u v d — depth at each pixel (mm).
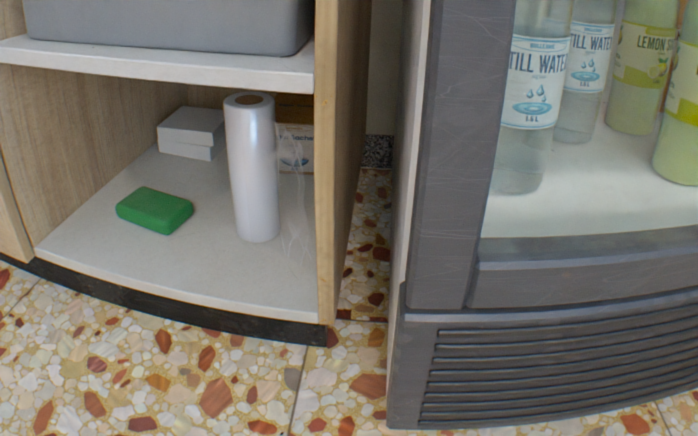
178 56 361
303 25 410
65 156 486
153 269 424
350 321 510
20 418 239
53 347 359
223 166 691
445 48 222
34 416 251
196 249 474
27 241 393
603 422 330
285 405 368
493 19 218
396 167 602
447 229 248
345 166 458
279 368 420
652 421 314
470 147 234
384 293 569
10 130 384
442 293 261
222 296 403
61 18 369
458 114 230
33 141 424
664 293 273
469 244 250
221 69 337
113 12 367
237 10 365
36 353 338
